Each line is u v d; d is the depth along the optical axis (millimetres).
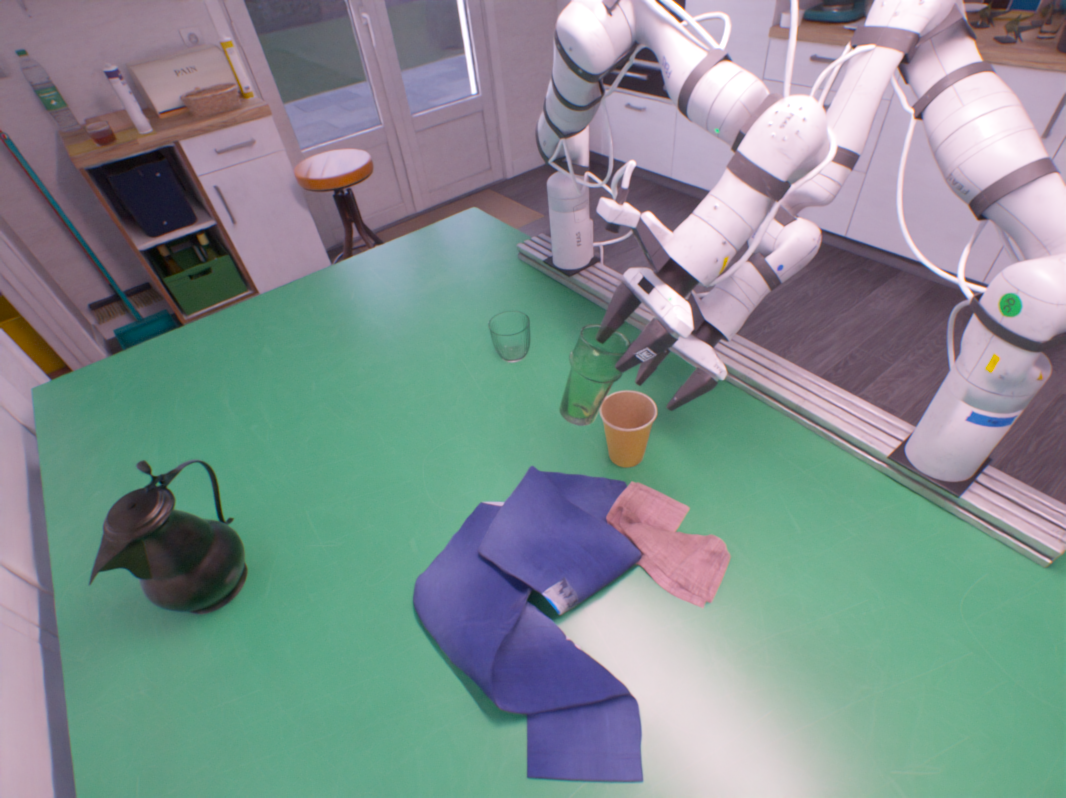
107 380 1230
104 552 661
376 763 640
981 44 1918
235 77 2262
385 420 1053
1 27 2020
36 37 2086
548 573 751
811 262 2654
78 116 2270
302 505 924
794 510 829
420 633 747
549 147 1065
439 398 1084
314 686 709
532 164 3792
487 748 641
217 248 2796
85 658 765
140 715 704
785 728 627
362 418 1063
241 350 1265
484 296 1333
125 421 1123
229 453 1028
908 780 583
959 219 2199
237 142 2265
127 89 1990
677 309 614
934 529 786
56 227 2410
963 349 693
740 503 847
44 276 2360
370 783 626
